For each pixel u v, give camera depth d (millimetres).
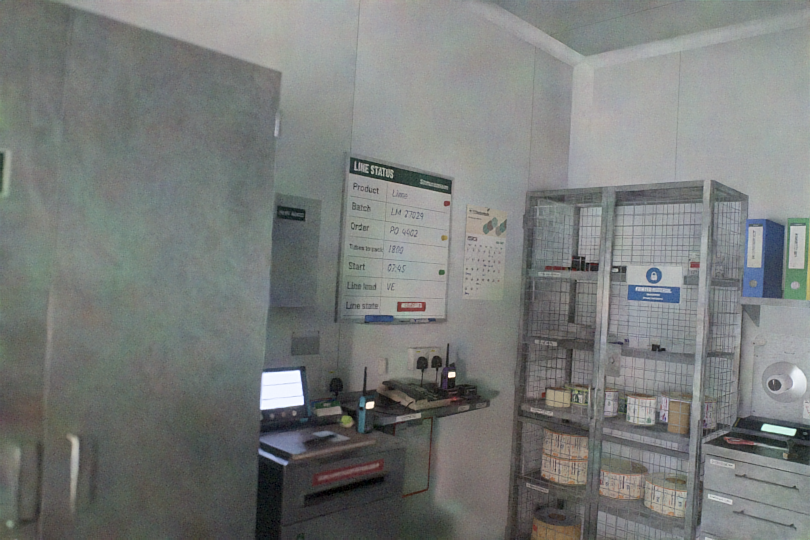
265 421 1864
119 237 1177
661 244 3002
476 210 2810
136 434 1211
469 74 2764
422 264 2563
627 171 3225
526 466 3180
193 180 1279
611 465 2868
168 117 1237
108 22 1149
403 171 2469
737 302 2720
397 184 2448
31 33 1058
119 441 1188
